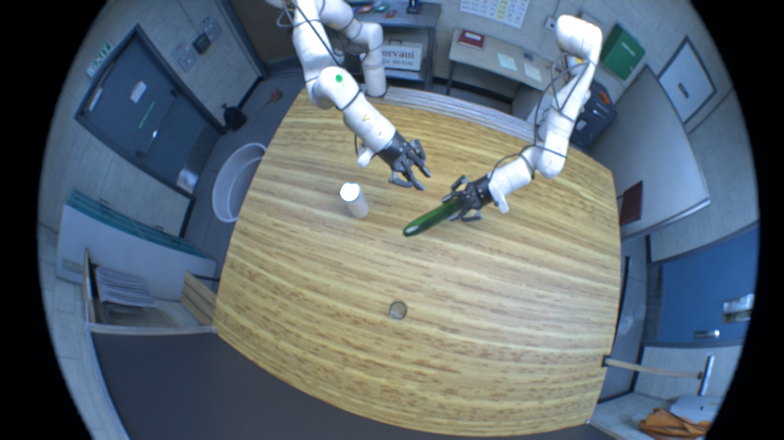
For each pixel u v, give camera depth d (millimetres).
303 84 2253
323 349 643
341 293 692
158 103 987
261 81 2404
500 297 663
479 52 1269
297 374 618
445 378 603
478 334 636
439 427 552
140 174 974
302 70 2305
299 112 919
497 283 676
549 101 1254
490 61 1235
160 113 1072
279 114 2130
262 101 2247
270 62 2139
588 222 711
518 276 677
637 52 504
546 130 389
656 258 1251
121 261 541
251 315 676
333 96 340
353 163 816
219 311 679
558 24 219
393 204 764
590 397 500
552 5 779
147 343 264
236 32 1467
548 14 878
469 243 717
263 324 667
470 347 627
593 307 615
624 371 1131
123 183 755
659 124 624
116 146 550
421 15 1215
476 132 836
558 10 788
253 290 702
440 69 1917
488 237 719
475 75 1845
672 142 511
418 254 715
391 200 768
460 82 1997
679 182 494
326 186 796
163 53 680
